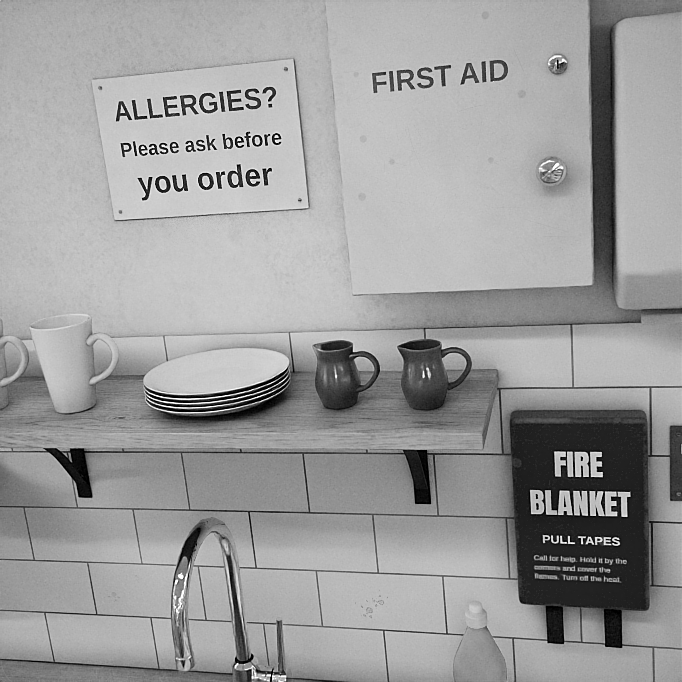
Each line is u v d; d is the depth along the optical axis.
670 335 1.212
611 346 1.235
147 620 1.551
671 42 1.001
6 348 1.465
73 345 1.237
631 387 1.244
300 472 1.402
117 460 1.475
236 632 1.414
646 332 1.219
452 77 1.065
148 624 1.553
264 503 1.433
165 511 1.481
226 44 1.249
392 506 1.381
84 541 1.536
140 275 1.379
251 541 1.458
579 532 1.278
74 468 1.461
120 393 1.336
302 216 1.292
